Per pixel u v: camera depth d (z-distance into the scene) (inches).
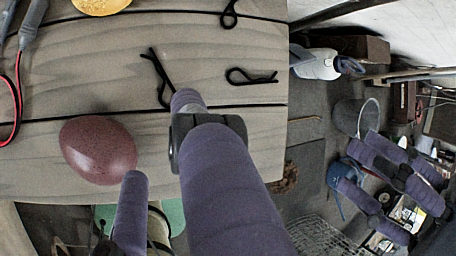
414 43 33.73
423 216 88.13
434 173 4.60
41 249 34.40
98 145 6.26
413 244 4.12
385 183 75.28
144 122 8.80
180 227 37.71
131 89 8.39
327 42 43.33
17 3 5.14
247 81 9.96
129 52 8.07
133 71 8.28
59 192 7.91
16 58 6.12
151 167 9.23
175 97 3.59
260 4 9.45
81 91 7.67
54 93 7.24
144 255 2.80
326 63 36.69
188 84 9.12
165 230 25.14
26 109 6.79
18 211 31.39
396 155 5.82
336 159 58.16
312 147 53.41
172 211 36.56
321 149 54.78
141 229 3.10
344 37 38.61
